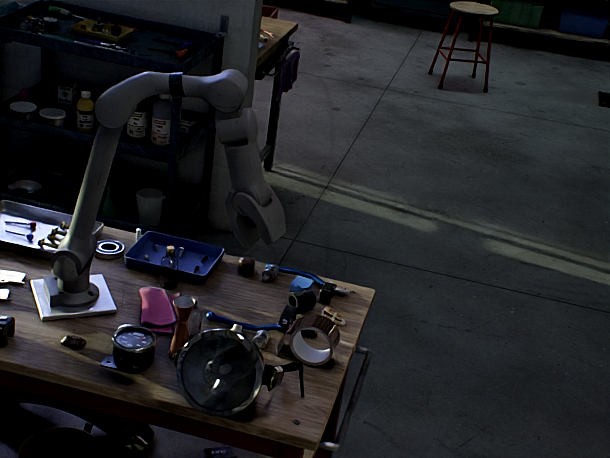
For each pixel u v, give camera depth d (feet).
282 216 6.201
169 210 11.776
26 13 12.244
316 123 18.041
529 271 13.637
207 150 12.910
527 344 11.868
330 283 7.125
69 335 6.179
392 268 13.213
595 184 16.925
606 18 24.075
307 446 5.673
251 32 12.245
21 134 13.795
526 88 21.665
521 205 15.716
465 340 11.769
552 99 21.138
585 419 10.628
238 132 5.882
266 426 5.713
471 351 11.563
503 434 10.194
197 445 7.950
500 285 13.155
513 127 19.170
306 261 13.090
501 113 19.876
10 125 11.846
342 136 17.590
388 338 11.590
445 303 12.524
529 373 11.296
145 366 6.104
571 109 20.644
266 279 7.192
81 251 6.410
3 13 12.115
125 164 13.565
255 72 12.869
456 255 13.809
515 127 19.184
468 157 17.394
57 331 6.339
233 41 12.359
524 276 13.481
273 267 7.271
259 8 12.332
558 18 25.759
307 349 6.437
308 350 6.433
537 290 13.157
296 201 14.803
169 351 6.242
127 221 12.033
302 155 16.525
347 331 6.763
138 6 12.495
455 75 21.953
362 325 6.870
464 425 10.244
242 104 5.929
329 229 14.065
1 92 13.549
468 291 12.891
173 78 5.835
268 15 21.124
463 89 21.065
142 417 6.016
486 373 11.180
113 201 12.776
